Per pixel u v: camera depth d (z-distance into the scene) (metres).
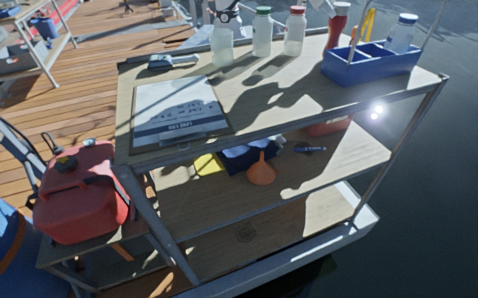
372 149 0.957
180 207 0.771
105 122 2.054
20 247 0.794
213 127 0.506
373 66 0.619
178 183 0.846
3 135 0.764
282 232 1.189
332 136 1.024
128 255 1.046
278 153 0.945
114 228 0.799
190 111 0.554
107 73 2.840
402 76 0.686
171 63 0.735
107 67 2.983
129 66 0.781
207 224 0.723
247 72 0.717
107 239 0.801
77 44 3.778
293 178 0.853
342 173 0.864
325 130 1.002
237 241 1.159
